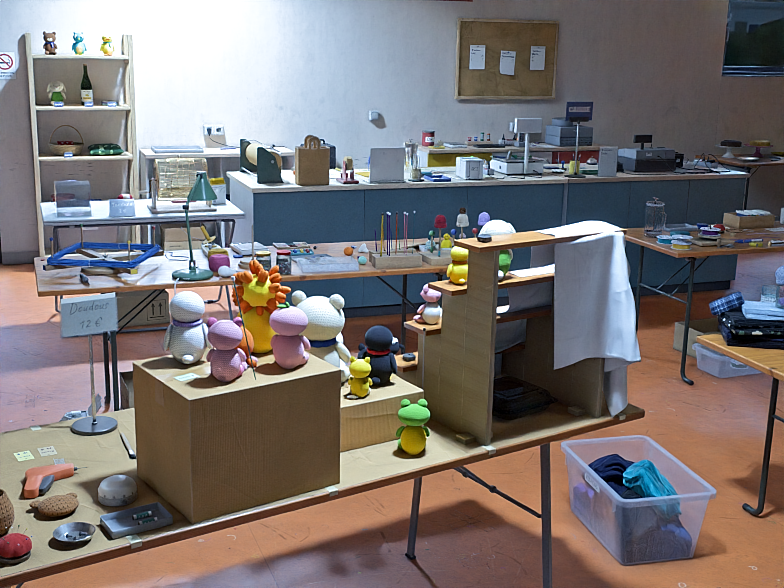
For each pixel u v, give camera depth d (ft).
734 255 25.727
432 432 9.537
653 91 32.411
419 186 22.289
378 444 9.229
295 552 12.381
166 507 7.920
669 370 19.536
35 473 8.266
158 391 7.856
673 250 18.080
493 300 8.911
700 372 19.460
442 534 12.911
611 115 32.097
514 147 29.933
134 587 11.524
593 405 10.003
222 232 27.510
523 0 30.175
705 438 16.230
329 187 21.593
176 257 16.620
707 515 13.595
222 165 27.084
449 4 29.425
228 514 7.828
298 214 21.568
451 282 9.413
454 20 29.591
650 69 32.186
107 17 26.363
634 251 24.674
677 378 19.084
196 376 7.901
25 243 26.987
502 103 30.726
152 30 26.815
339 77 28.826
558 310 9.442
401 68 29.386
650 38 31.926
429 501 13.817
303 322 8.008
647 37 31.881
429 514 13.442
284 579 11.765
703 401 17.896
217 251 16.047
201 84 27.571
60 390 17.711
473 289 9.104
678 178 24.533
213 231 28.593
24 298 23.635
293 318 7.964
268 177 21.810
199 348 8.121
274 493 8.040
